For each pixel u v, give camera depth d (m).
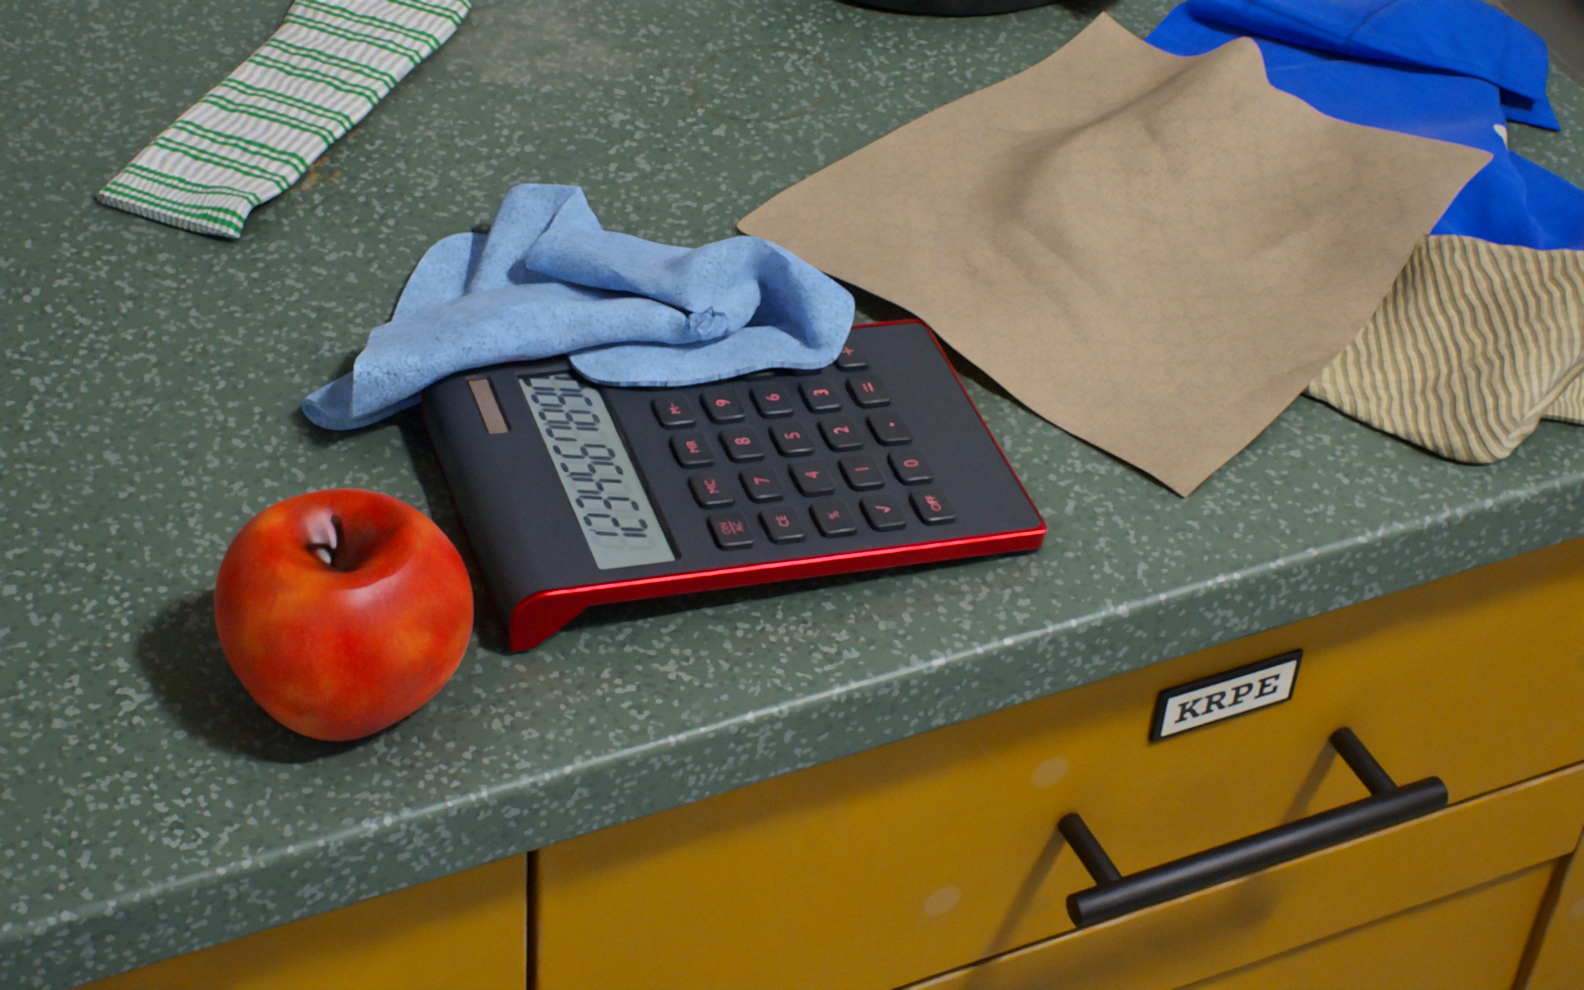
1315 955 1.157
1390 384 0.997
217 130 1.070
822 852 0.964
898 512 0.920
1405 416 0.986
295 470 0.943
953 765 0.964
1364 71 1.141
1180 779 1.026
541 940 0.931
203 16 1.136
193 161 1.055
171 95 1.095
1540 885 1.198
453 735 0.860
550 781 0.852
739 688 0.881
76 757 0.846
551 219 1.022
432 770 0.850
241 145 1.064
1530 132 1.128
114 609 0.891
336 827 0.831
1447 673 1.056
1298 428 0.987
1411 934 1.178
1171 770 1.020
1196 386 0.999
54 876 0.812
